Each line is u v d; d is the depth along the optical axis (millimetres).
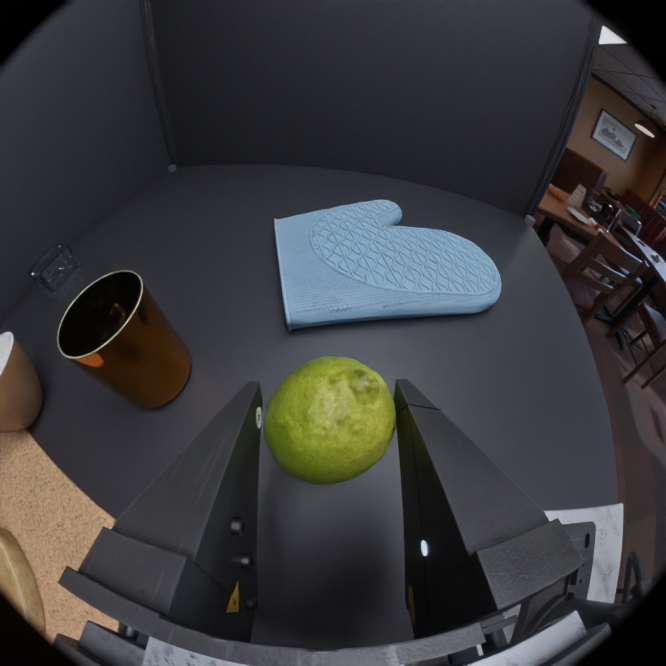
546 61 180
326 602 107
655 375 884
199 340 231
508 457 165
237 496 66
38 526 92
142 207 429
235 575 51
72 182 311
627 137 1375
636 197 1766
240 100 416
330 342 234
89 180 349
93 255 329
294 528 140
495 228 393
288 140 484
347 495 156
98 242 355
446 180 460
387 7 208
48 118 188
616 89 977
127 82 302
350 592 112
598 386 198
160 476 55
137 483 146
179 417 184
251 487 80
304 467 85
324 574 121
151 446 166
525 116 286
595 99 1322
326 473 84
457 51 242
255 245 323
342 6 222
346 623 97
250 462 83
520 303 275
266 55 325
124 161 416
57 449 146
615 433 857
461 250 287
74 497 123
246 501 73
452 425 74
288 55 322
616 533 87
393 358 225
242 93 402
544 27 127
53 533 95
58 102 187
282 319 248
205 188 460
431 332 243
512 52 200
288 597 109
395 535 137
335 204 400
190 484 54
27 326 232
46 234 295
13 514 86
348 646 84
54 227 308
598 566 74
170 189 477
